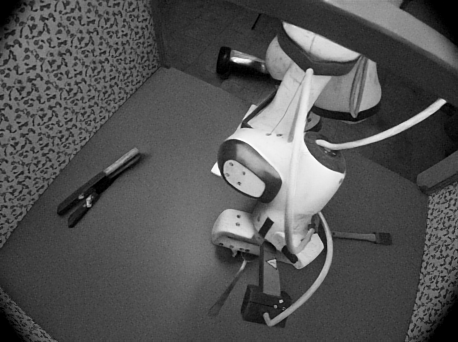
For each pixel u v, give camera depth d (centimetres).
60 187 66.2
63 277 55.7
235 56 176.0
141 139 75.8
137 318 53.6
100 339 50.5
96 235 61.3
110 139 74.8
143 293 56.3
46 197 64.4
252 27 226.1
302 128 20.5
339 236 66.3
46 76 49.7
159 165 72.3
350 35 9.7
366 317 57.5
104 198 66.1
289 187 19.3
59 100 56.4
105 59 64.2
